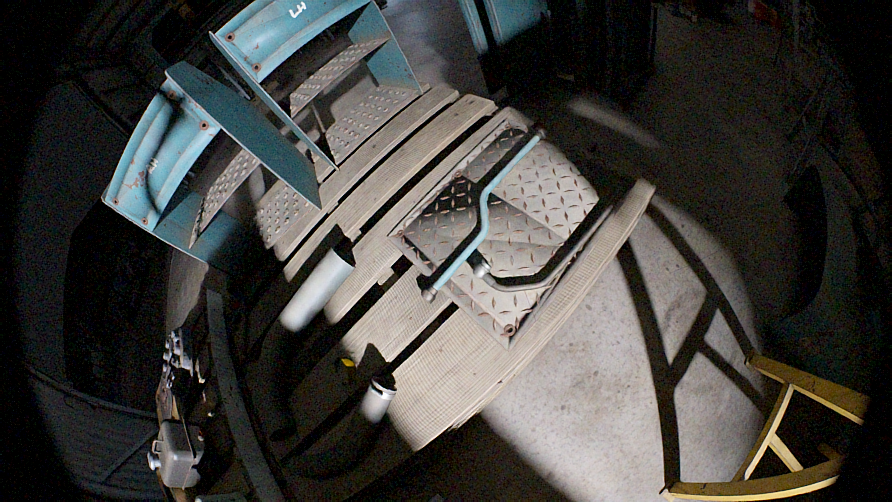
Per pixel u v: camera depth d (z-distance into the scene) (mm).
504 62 867
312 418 488
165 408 713
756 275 476
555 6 792
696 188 663
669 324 563
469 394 419
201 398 654
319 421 480
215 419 742
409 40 2015
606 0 513
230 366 792
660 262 636
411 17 2558
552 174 536
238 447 543
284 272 708
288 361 573
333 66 688
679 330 545
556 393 607
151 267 3130
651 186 450
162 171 365
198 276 1626
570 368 621
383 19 571
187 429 468
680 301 572
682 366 504
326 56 3052
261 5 327
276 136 683
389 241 612
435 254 549
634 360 566
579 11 616
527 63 952
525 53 906
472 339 458
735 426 349
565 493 476
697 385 463
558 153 554
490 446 599
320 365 537
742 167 601
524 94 1111
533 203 523
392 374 477
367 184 728
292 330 536
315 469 383
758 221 519
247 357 648
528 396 627
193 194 657
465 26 1789
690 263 596
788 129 497
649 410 496
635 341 585
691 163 700
